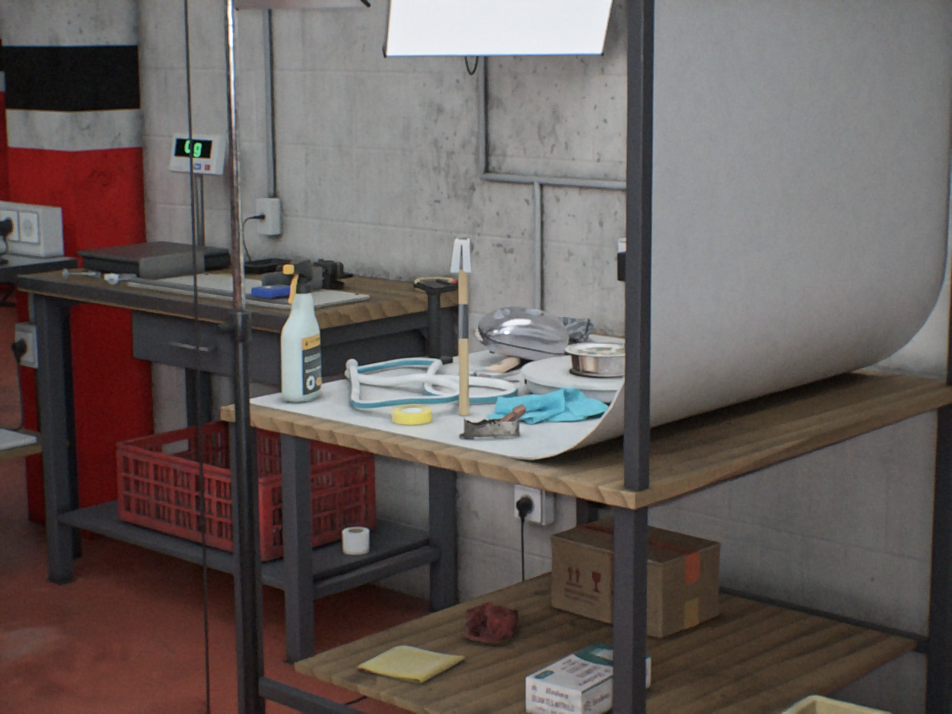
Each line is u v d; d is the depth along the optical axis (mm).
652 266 2796
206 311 4267
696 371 2973
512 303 4405
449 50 3960
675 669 3486
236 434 3175
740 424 3240
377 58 4601
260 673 3515
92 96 5160
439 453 3040
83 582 4934
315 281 4400
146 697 4081
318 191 4822
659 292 2818
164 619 4620
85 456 5303
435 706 3304
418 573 4768
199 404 3121
